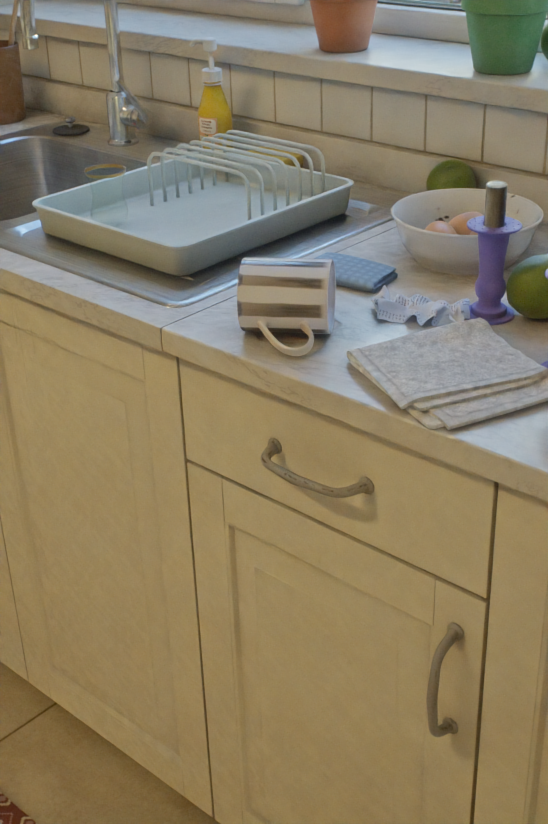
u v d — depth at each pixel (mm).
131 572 1526
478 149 1573
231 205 1626
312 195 1588
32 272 1406
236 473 1281
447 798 1236
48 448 1557
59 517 1608
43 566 1705
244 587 1365
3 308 1499
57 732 1931
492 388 1064
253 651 1398
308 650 1314
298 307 1168
